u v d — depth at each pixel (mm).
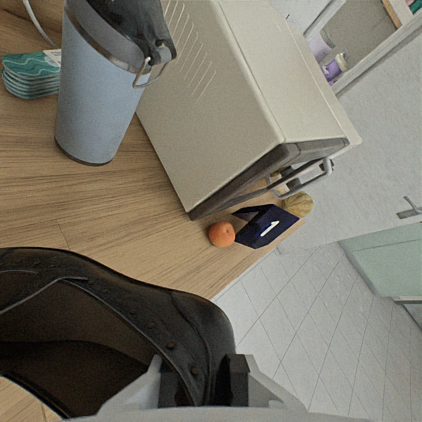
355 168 1600
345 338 2209
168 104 399
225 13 312
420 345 3111
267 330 1648
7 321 202
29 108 366
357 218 1647
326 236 1812
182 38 343
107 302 136
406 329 3092
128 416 72
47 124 371
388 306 3097
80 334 188
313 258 2500
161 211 428
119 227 366
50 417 256
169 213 438
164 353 106
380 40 1942
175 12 341
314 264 2457
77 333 189
